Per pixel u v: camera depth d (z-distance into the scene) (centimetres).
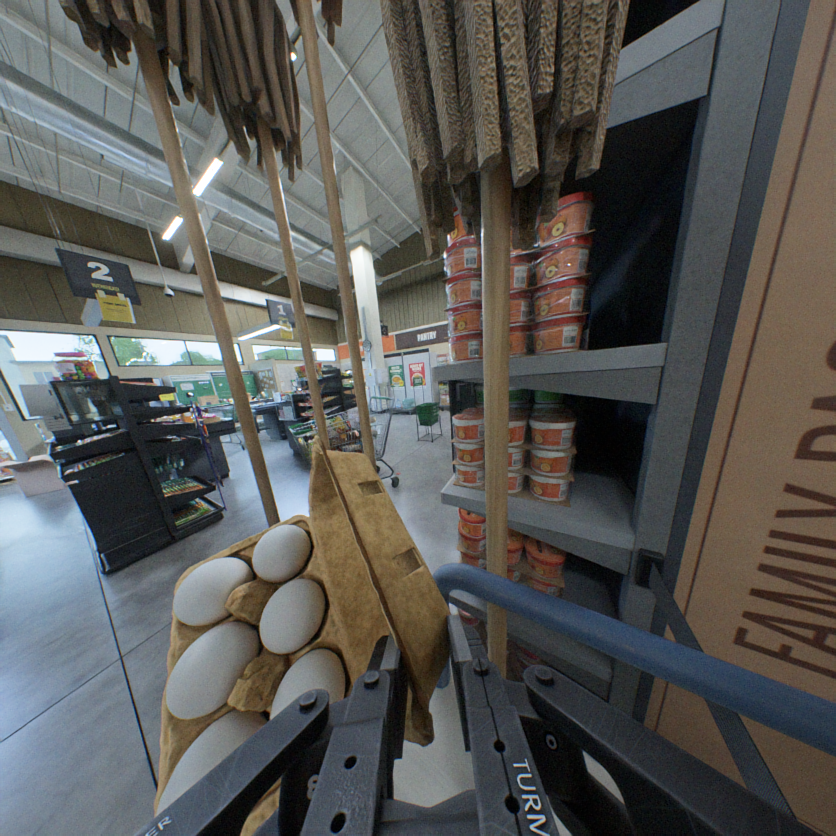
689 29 25.9
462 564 24.2
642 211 54.3
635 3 46.9
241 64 38.3
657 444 35.7
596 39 11.3
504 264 18.5
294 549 17.7
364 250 628.1
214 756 11.1
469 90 13.1
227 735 11.8
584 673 52.2
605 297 83.9
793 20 22.8
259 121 44.3
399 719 7.2
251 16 37.2
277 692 12.9
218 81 41.9
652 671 15.7
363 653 15.3
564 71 12.2
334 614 16.6
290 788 5.5
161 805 10.1
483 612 63.4
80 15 28.8
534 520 49.4
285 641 14.1
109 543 156.3
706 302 29.8
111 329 582.0
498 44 11.5
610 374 36.9
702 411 32.5
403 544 12.7
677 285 31.0
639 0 46.5
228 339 40.7
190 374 716.3
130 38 31.9
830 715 12.4
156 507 175.0
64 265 226.5
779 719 12.9
